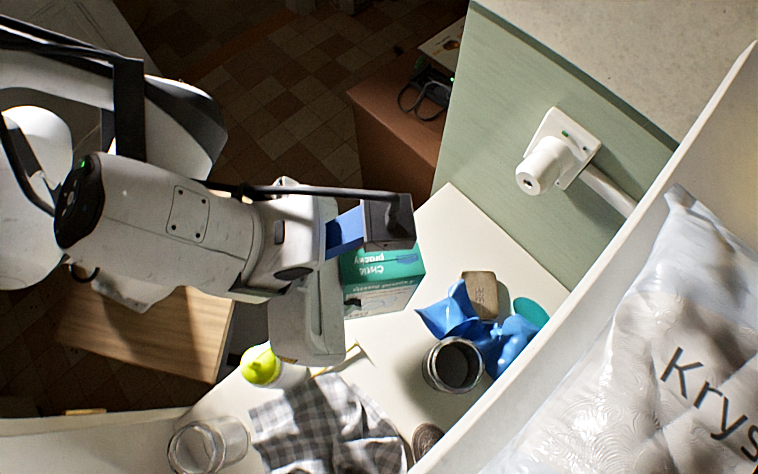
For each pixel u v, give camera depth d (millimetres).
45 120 424
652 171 332
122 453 388
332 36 2125
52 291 1548
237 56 2093
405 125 833
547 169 377
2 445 258
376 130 908
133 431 437
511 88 415
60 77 242
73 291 700
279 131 1852
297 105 1916
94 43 1371
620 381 92
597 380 96
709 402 82
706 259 108
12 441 271
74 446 333
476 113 496
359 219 300
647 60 269
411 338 574
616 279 138
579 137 364
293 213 306
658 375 89
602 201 414
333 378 550
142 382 1385
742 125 167
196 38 2187
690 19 223
